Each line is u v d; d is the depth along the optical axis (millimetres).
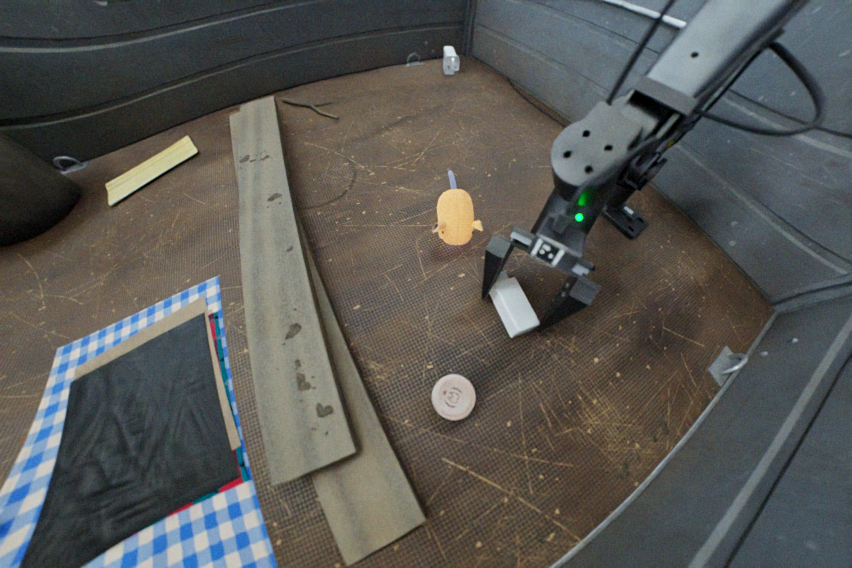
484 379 312
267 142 480
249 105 566
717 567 140
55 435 246
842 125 259
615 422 286
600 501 244
